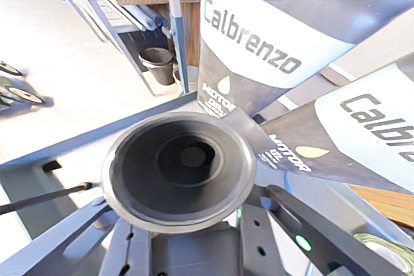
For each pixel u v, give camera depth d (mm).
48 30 1003
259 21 51
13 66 820
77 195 131
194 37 808
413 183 54
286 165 126
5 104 621
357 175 72
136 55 822
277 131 104
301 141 89
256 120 202
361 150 62
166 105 175
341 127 62
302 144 90
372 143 56
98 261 113
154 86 952
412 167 51
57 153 140
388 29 252
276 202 58
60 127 713
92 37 1055
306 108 74
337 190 180
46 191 126
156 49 784
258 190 60
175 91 968
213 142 69
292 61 55
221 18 61
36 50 903
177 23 307
